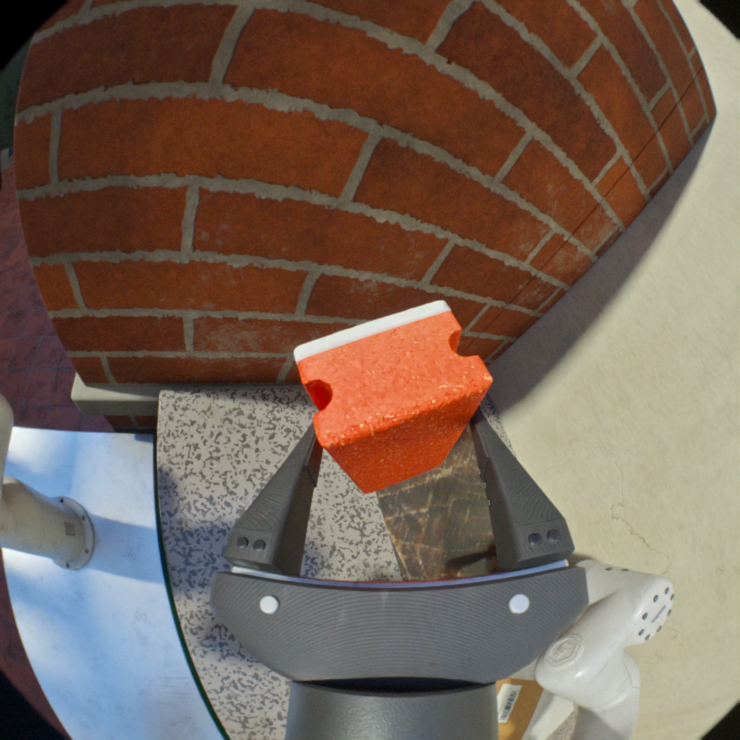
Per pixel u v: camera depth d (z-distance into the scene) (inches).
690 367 10.87
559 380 19.11
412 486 16.59
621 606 5.86
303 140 6.96
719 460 8.65
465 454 19.69
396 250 11.85
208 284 10.22
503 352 23.41
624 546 13.21
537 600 2.27
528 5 3.26
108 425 34.41
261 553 3.24
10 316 27.85
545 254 14.31
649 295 13.03
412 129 7.47
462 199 10.34
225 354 13.97
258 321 12.89
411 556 14.01
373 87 5.99
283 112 6.00
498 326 19.57
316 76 5.31
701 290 9.85
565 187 10.46
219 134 5.85
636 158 8.90
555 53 4.86
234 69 4.34
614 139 8.03
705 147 6.59
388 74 5.68
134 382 13.02
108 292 8.28
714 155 6.25
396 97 6.40
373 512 14.78
